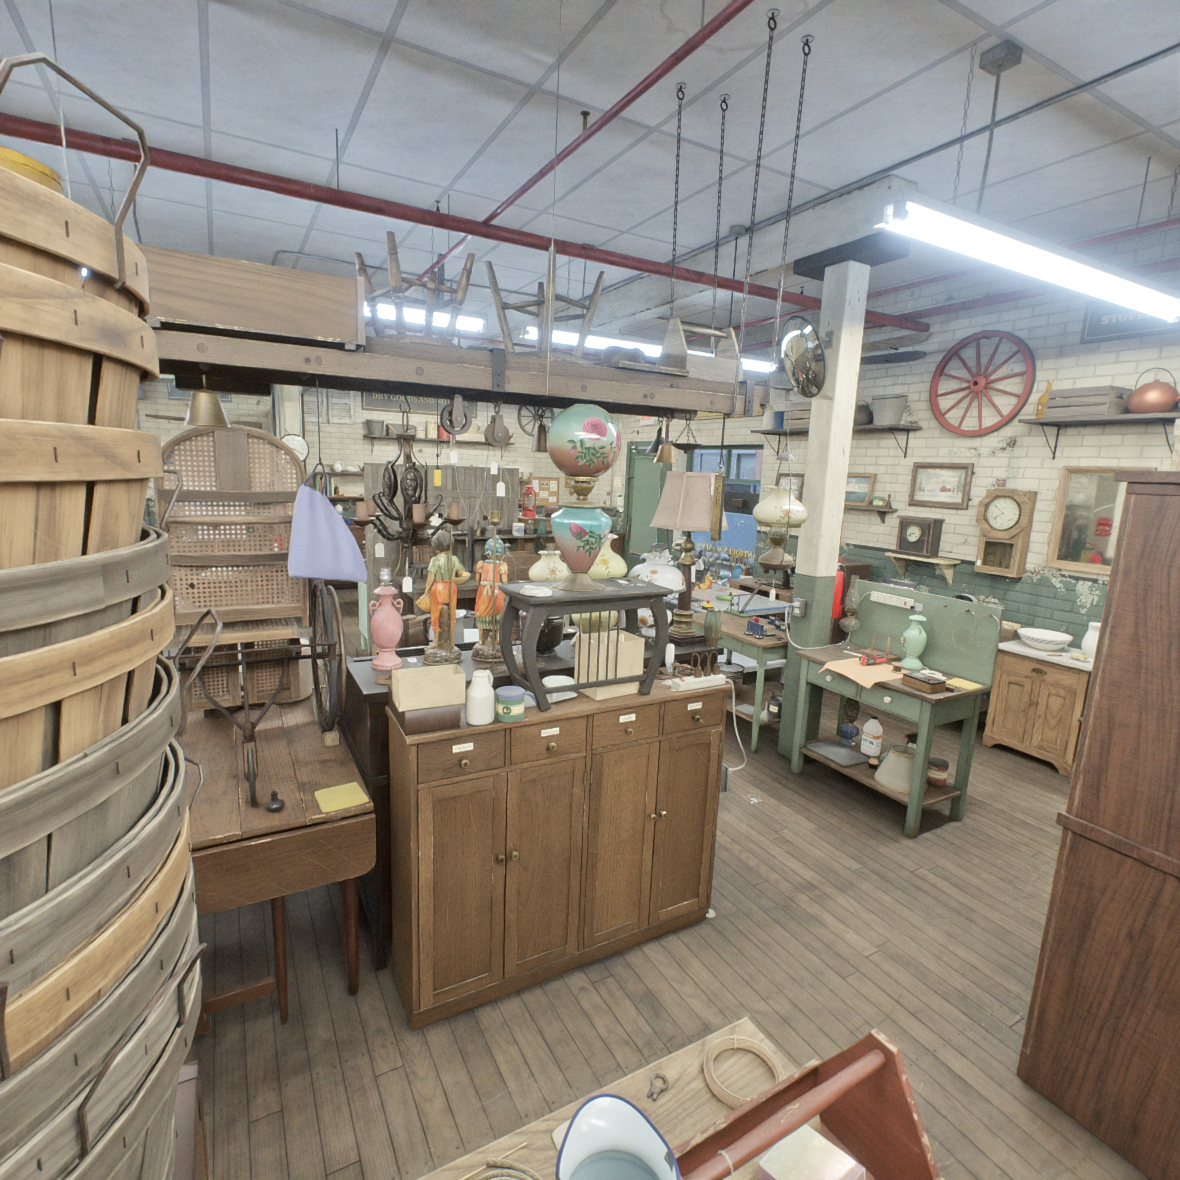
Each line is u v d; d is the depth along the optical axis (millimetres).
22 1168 347
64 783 352
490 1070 1999
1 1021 322
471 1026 2152
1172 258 3916
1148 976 1738
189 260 1604
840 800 3754
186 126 3192
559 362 2185
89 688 365
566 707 2205
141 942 418
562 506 2187
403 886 2114
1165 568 1660
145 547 416
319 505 1904
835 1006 2292
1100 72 2500
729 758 4248
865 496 5804
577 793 2254
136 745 407
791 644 4195
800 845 3281
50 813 346
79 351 360
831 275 3774
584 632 2757
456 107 2926
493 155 3368
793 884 2966
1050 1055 1963
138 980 416
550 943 2318
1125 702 1750
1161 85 2566
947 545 5230
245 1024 2127
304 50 2558
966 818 3608
